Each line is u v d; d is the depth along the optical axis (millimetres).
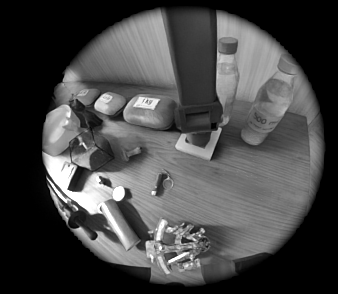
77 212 246
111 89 524
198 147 303
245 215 235
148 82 479
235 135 325
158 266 211
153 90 468
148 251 202
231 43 174
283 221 216
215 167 292
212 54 121
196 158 310
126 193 288
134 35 320
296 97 295
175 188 282
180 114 178
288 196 237
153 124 333
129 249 221
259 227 220
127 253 228
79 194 306
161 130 369
